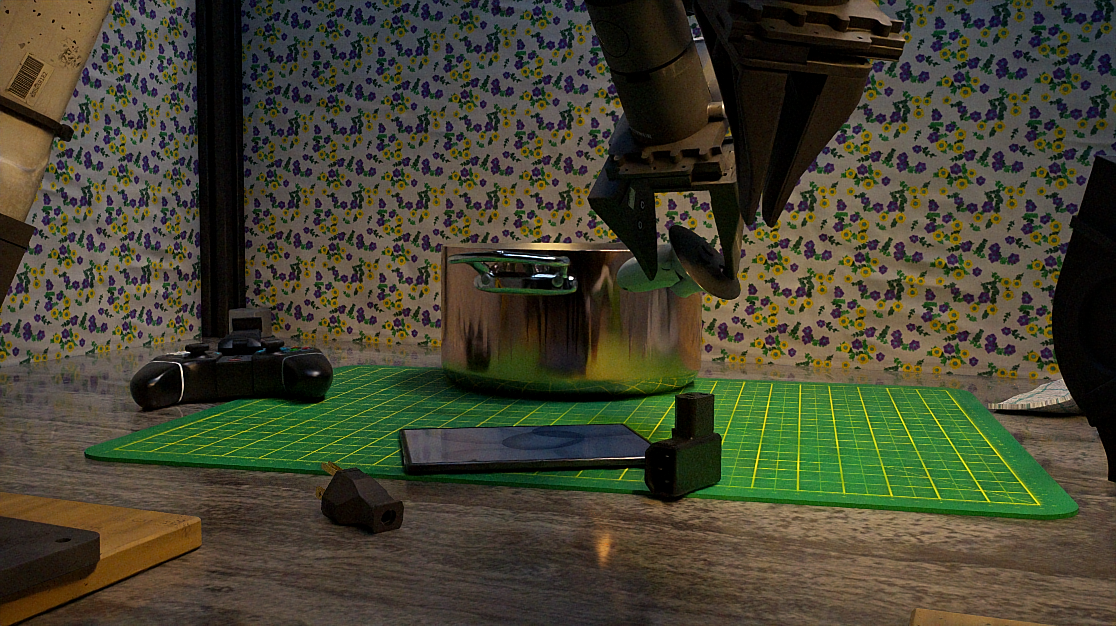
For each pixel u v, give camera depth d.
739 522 0.570
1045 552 0.522
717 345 1.206
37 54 0.468
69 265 1.196
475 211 1.297
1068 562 0.507
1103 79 1.053
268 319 1.401
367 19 1.329
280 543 0.527
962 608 0.446
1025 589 0.470
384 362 1.175
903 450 0.736
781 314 1.178
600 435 0.751
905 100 1.118
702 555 0.514
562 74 1.246
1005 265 1.096
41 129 0.469
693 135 0.720
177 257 1.356
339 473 0.568
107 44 1.236
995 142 1.091
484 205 1.293
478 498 0.614
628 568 0.494
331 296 1.376
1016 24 1.076
